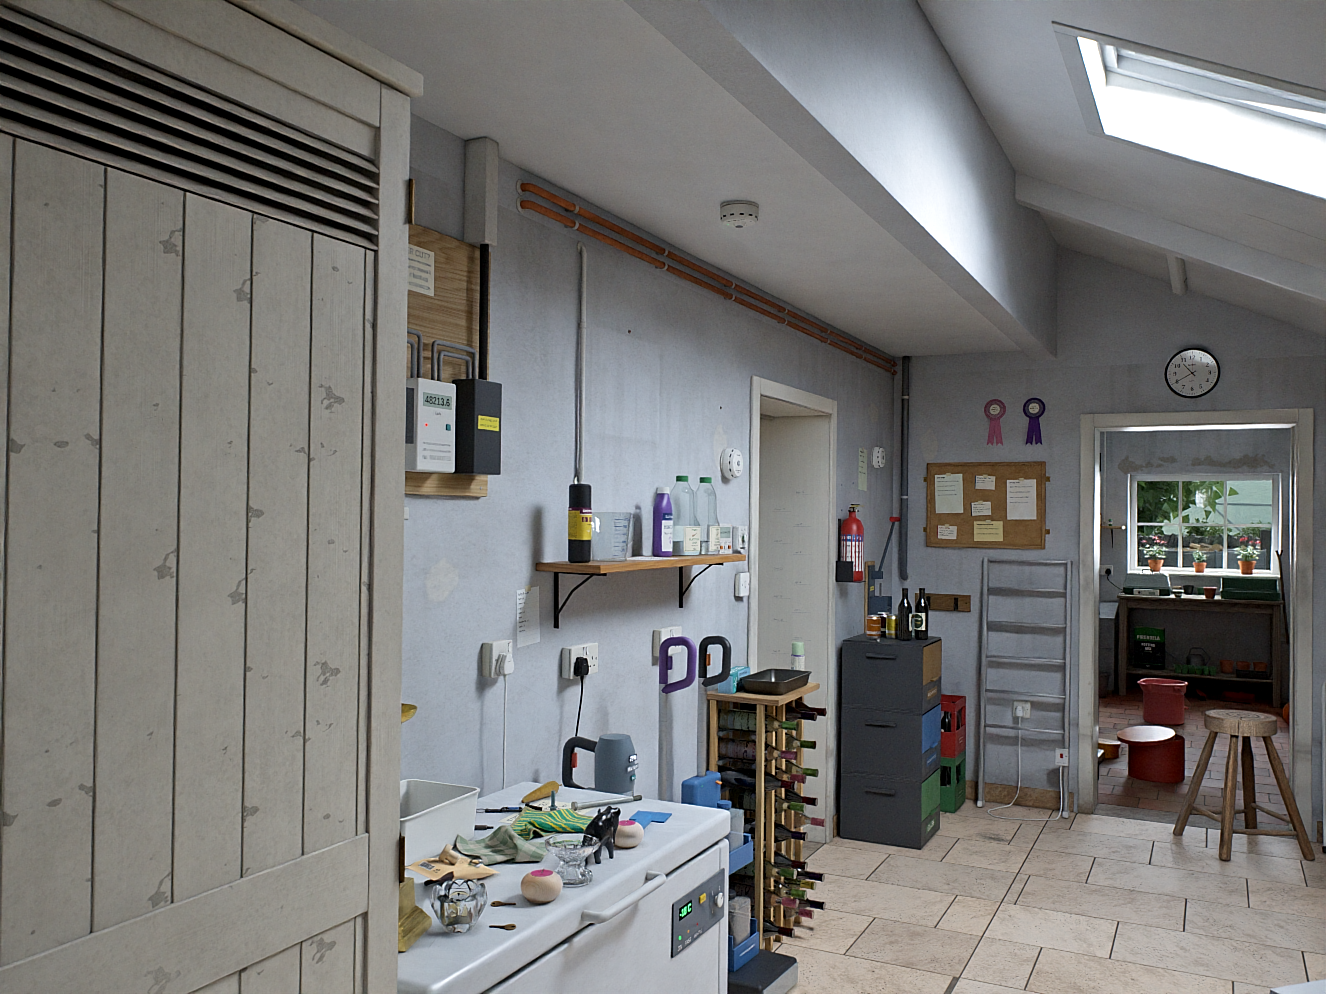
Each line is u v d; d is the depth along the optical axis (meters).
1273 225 3.781
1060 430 5.765
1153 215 4.338
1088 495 5.683
